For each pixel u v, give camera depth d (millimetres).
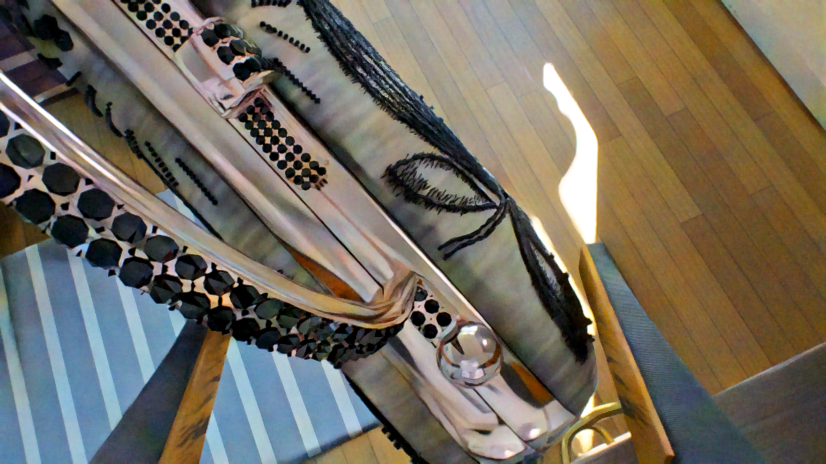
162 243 56
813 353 539
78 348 1459
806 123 1532
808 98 1518
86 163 54
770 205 1466
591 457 524
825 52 1422
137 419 108
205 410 120
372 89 139
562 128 1575
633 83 1605
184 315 61
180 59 115
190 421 112
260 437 1360
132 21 126
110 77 132
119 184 55
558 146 1558
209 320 63
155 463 101
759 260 1423
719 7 1667
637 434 109
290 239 131
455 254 130
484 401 127
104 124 1677
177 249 57
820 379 532
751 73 1591
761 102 1561
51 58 138
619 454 522
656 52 1633
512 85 1629
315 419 1365
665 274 1427
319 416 1367
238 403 1389
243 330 65
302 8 140
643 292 1416
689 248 1444
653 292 1415
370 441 1346
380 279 128
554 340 128
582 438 1318
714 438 97
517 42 1674
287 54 130
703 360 1356
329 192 128
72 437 1389
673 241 1453
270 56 129
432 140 141
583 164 1537
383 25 1724
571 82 1619
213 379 125
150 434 105
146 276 57
